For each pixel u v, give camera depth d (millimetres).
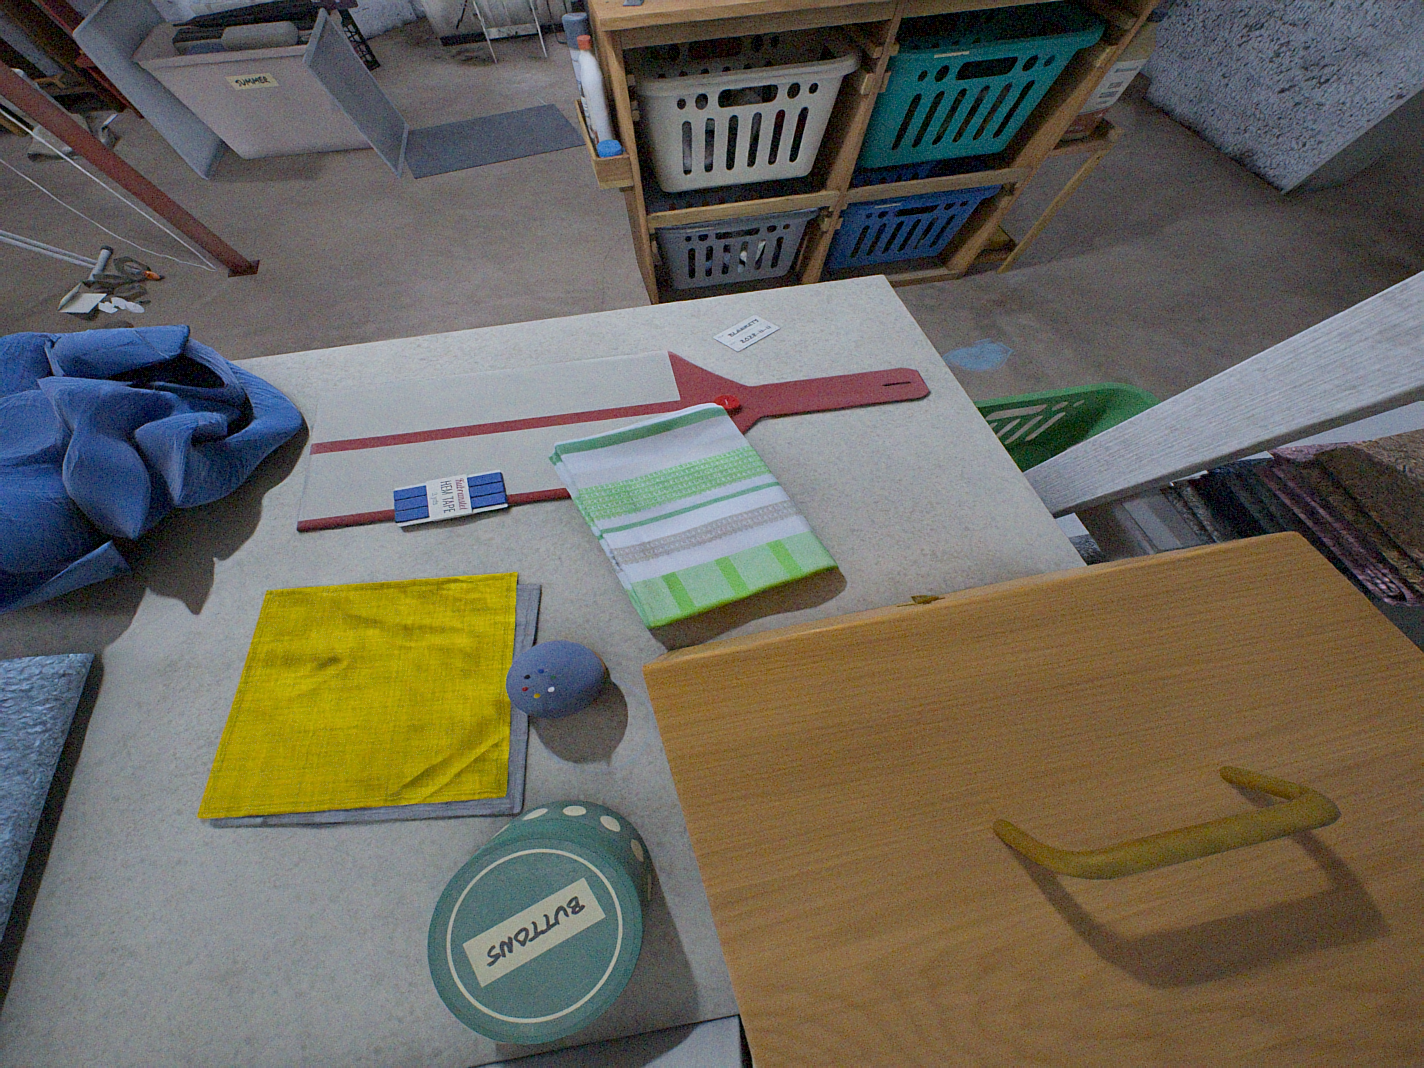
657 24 827
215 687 315
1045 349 1512
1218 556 186
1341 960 132
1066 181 1913
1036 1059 126
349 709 303
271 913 260
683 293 1684
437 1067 230
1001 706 164
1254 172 1891
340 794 281
